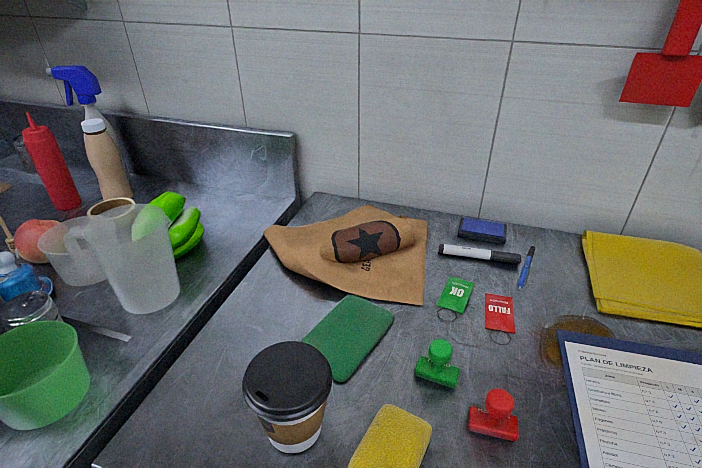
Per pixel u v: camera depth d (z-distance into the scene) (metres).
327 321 0.609
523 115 0.722
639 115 0.668
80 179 1.037
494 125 0.746
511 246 0.765
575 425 0.480
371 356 0.567
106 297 0.694
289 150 0.877
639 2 0.593
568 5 0.620
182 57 0.868
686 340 0.585
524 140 0.743
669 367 0.543
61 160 0.877
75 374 0.519
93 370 0.576
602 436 0.469
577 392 0.514
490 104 0.729
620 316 0.623
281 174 0.917
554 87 0.684
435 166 0.822
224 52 0.832
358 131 0.835
